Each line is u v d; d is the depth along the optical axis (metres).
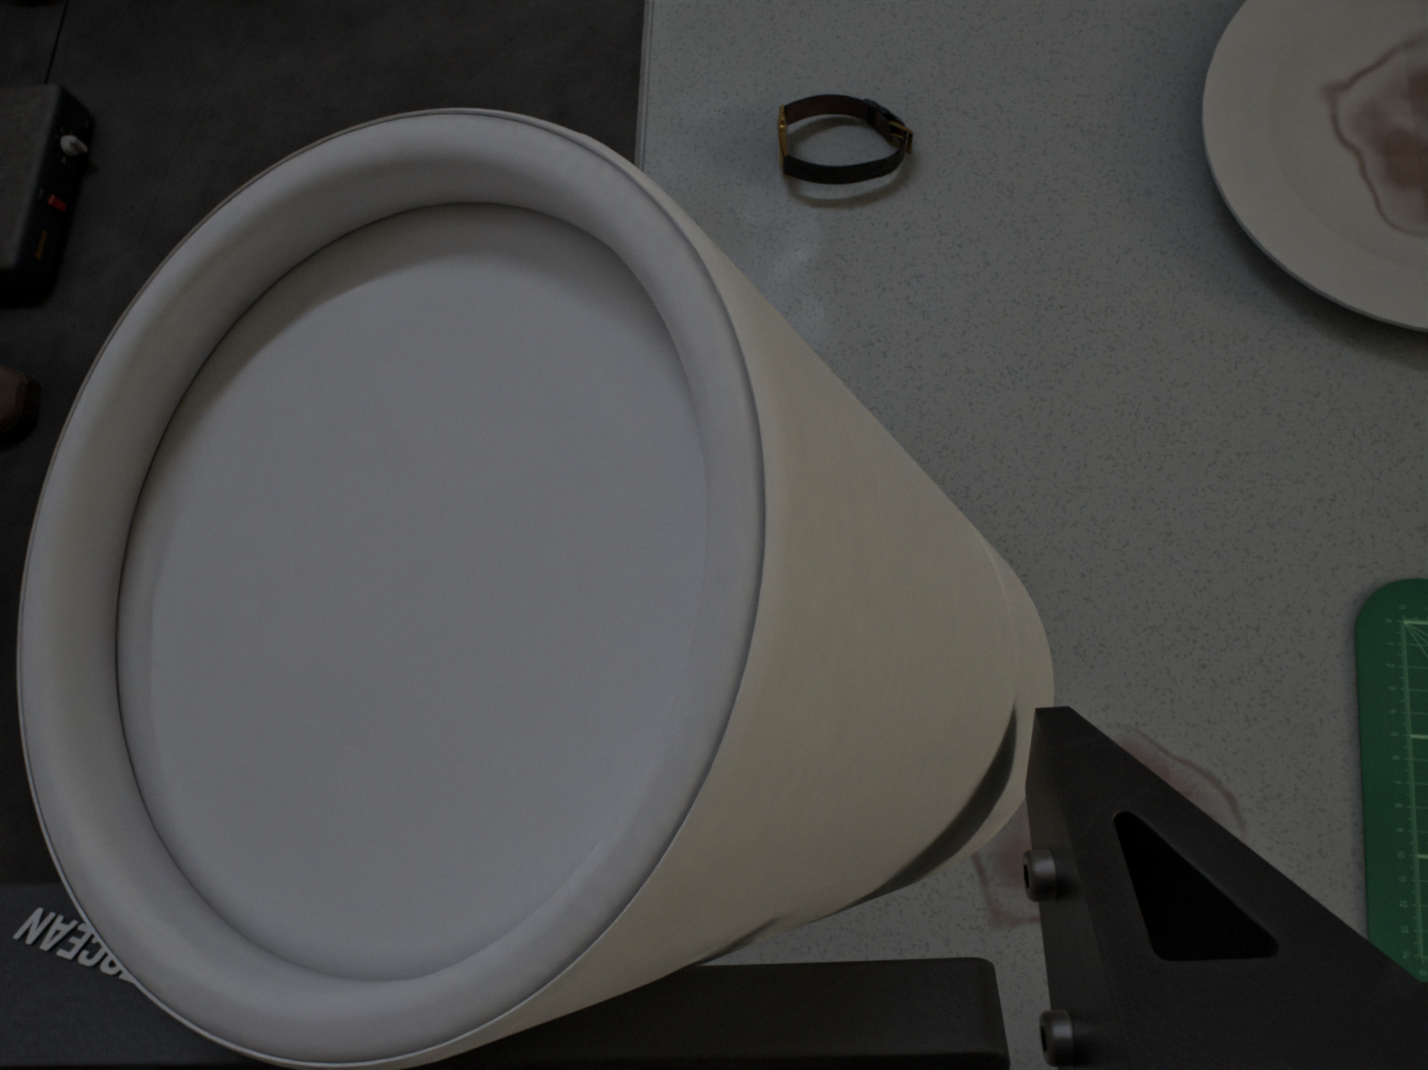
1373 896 0.432
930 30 0.574
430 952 0.068
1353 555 0.469
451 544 0.073
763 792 0.062
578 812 0.065
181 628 0.083
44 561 0.082
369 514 0.076
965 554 0.110
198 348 0.086
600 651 0.066
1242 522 0.481
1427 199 0.497
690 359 0.061
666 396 0.068
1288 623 0.467
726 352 0.059
